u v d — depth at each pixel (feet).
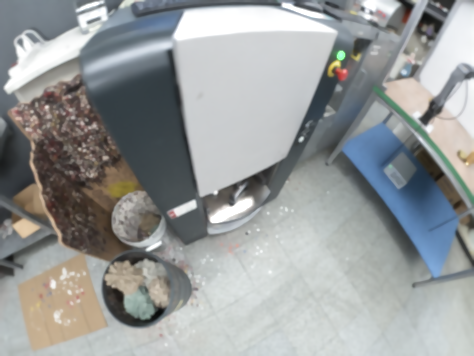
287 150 2.525
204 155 1.667
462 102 2.897
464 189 1.946
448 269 3.553
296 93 1.598
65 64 1.407
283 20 1.143
